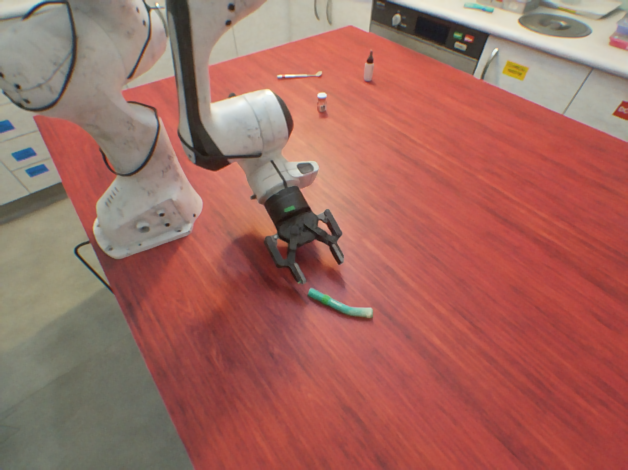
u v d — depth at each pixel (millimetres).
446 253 660
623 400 488
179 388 489
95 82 432
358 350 530
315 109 1012
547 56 1126
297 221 591
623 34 1130
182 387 490
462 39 1310
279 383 496
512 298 596
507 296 599
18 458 1055
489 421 468
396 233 692
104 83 445
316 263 639
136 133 524
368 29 1623
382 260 647
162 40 523
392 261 645
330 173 815
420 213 731
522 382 503
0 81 385
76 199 743
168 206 638
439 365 517
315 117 982
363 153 871
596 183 807
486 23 1205
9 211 1698
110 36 440
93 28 425
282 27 2030
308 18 1897
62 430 1107
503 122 980
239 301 584
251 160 585
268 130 510
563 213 738
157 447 1080
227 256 647
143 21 466
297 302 584
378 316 569
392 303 586
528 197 770
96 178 790
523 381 503
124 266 628
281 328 552
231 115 483
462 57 1348
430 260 648
